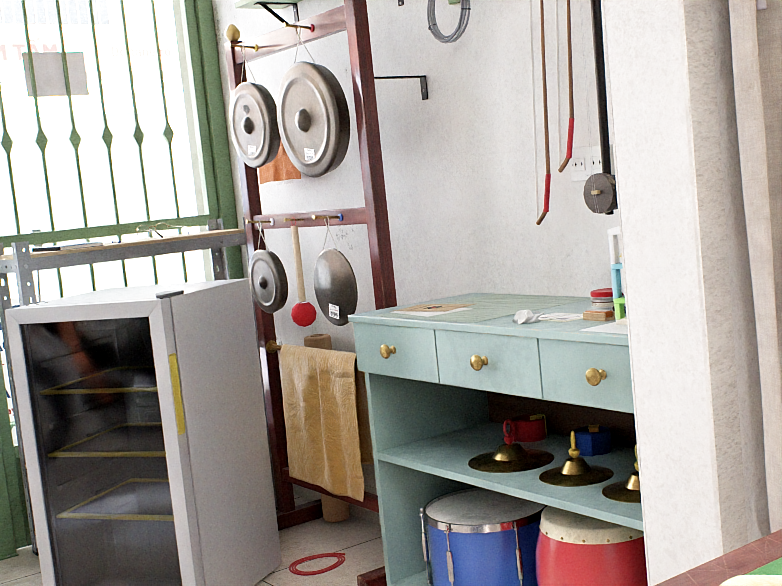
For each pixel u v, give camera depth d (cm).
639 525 194.5
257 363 301.8
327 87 279.3
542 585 224.6
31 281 316.7
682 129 145.7
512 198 266.9
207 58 382.3
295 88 291.6
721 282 149.0
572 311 226.9
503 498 264.9
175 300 264.7
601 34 217.8
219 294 284.6
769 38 139.0
